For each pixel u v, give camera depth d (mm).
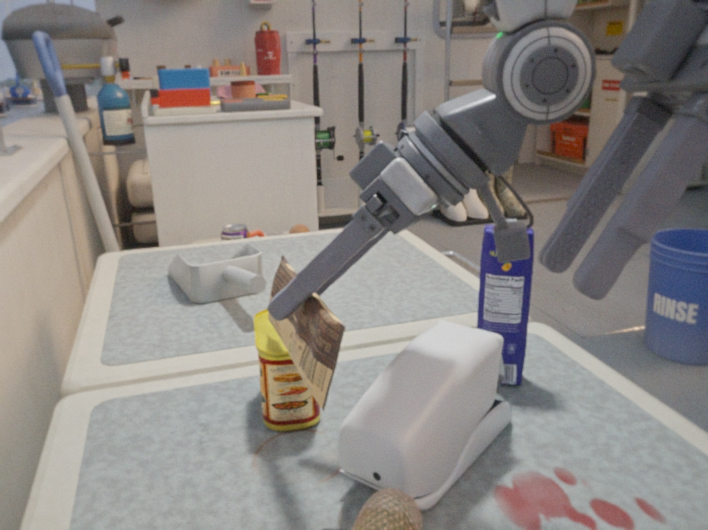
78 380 674
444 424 459
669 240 2082
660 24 297
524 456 527
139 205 2828
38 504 486
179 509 475
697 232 2068
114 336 776
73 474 520
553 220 3639
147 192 2810
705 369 1919
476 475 505
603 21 5079
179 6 3116
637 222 303
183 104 1751
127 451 547
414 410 448
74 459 540
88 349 746
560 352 706
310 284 447
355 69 3467
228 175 1815
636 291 2547
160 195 1777
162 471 519
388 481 438
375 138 3373
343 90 3483
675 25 297
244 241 1168
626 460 518
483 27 3440
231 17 3201
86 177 1494
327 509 471
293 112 1801
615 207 3900
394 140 3661
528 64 397
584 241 361
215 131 1767
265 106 1792
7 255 948
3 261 922
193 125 1744
